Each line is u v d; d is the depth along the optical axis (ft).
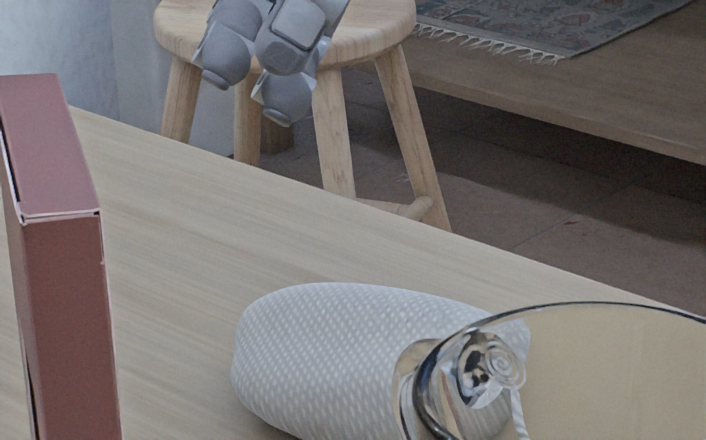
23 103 1.363
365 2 6.872
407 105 7.157
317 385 1.883
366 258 2.340
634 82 8.348
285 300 1.982
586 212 8.683
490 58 8.702
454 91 8.447
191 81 6.770
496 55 8.737
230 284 2.286
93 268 1.200
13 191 1.222
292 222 2.447
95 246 1.195
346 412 1.872
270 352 1.938
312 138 9.640
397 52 7.057
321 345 1.917
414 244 2.373
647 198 8.806
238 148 7.575
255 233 2.420
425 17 9.204
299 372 1.899
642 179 9.013
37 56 7.229
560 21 9.062
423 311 1.928
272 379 1.908
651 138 7.776
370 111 9.965
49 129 1.314
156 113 8.894
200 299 2.251
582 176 9.070
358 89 10.277
